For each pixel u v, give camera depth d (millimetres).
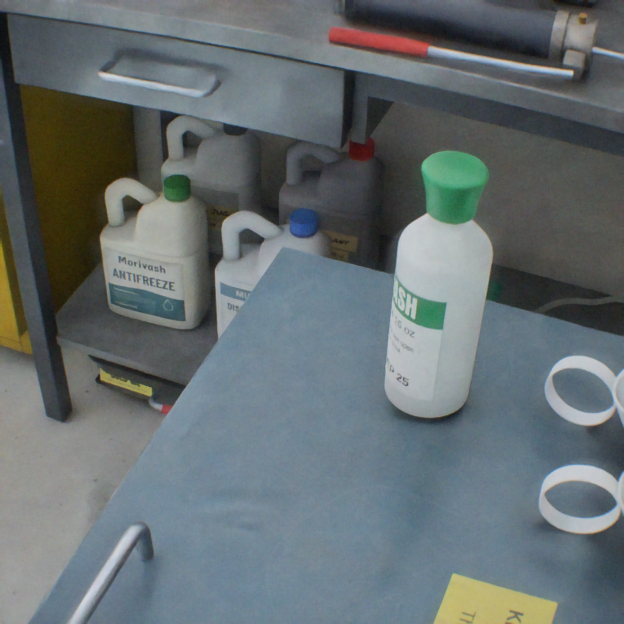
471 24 1187
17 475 1850
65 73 1397
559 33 1151
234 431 729
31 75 1421
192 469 701
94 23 1317
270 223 1677
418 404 730
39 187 1894
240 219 1680
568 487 695
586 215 1921
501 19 1174
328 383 767
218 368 776
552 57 1172
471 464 710
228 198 1936
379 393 761
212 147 1888
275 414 742
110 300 1880
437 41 1231
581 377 777
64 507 1799
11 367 2064
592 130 1180
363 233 1891
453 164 635
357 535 663
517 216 1984
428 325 680
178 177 1723
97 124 2036
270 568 641
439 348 692
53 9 1326
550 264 2023
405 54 1193
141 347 1829
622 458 715
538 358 793
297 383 767
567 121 1186
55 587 622
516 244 2025
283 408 747
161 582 630
